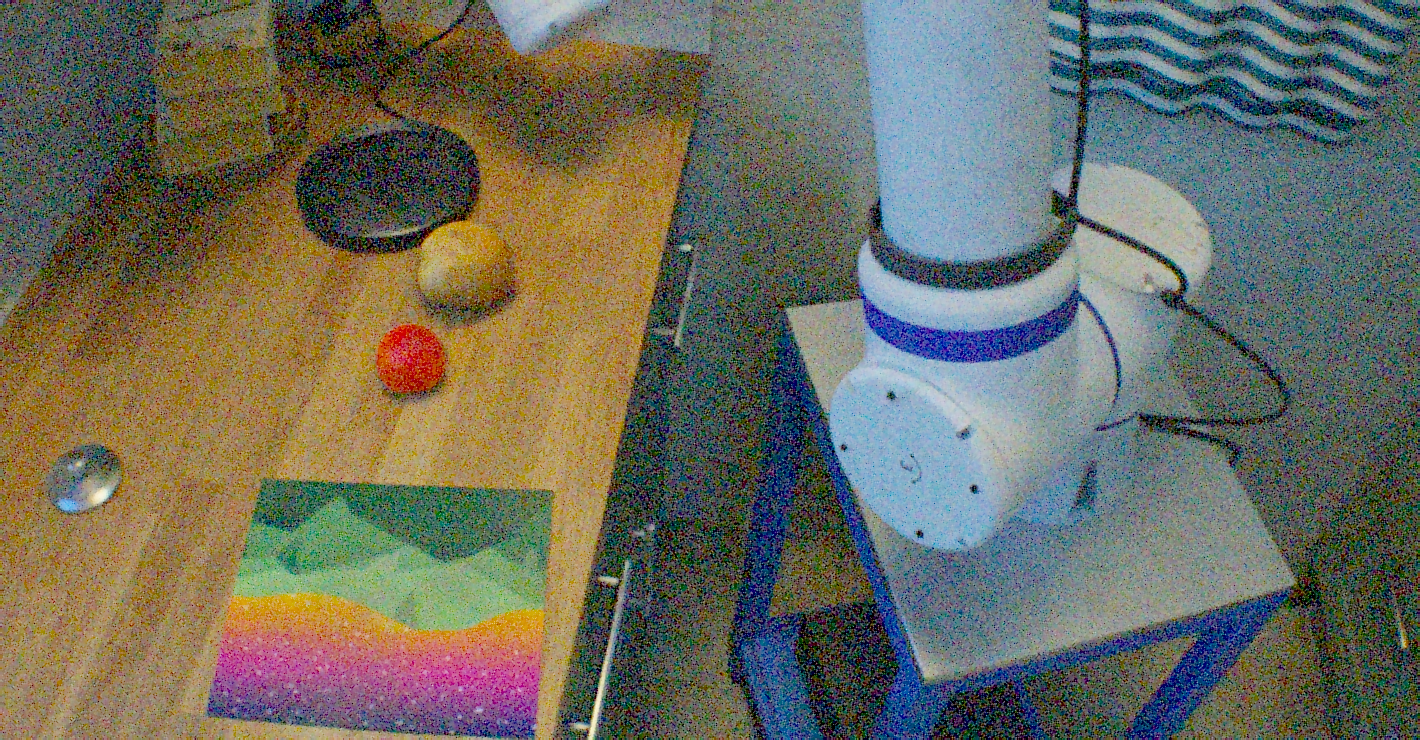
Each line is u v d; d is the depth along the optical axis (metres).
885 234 0.791
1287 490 1.714
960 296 0.745
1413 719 1.381
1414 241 1.335
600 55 1.296
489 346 0.983
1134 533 1.049
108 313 0.986
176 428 0.903
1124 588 1.007
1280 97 1.132
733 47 1.308
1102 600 0.997
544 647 0.794
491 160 1.156
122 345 0.961
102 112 1.102
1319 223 1.346
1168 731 1.234
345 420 0.920
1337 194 1.310
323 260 1.045
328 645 0.779
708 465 1.861
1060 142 1.332
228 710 0.738
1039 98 0.696
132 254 1.040
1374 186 1.290
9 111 0.937
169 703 0.739
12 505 0.837
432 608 0.806
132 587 0.799
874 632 1.564
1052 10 1.128
